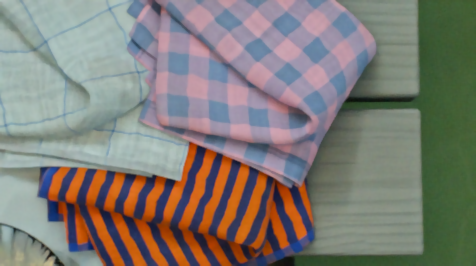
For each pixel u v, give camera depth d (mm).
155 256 566
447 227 810
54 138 568
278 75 551
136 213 557
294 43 563
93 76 550
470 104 821
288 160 558
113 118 559
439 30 827
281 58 557
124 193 557
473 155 816
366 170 582
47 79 571
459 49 826
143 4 572
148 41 563
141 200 557
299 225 569
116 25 569
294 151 560
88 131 566
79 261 575
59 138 567
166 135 559
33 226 577
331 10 570
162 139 559
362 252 577
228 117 553
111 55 561
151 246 567
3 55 574
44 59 575
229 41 556
